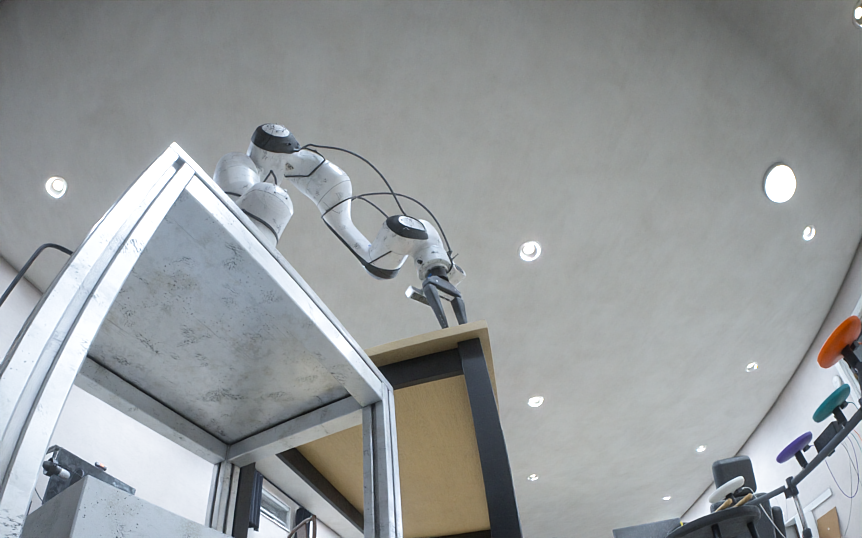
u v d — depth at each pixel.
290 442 0.715
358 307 2.536
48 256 1.927
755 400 2.971
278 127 0.710
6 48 0.677
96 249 0.211
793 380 2.512
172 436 0.691
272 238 0.655
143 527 0.282
